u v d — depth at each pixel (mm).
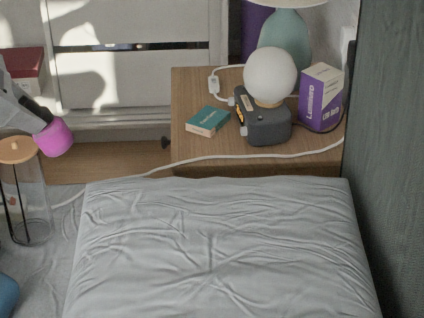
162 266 870
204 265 866
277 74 1338
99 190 1079
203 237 914
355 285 874
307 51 1532
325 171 1369
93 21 2194
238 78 1635
